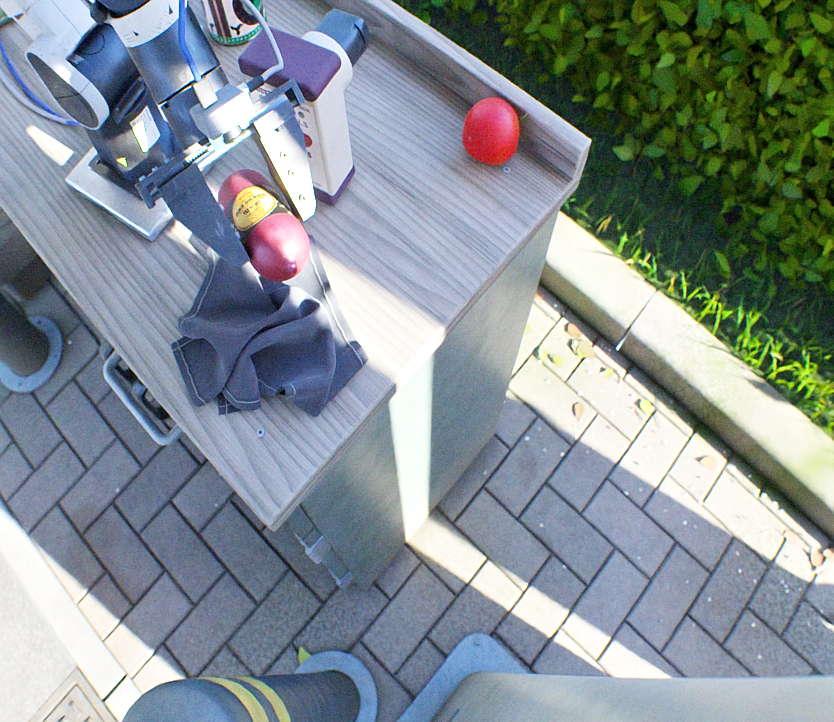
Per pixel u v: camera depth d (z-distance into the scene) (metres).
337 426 0.600
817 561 1.363
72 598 1.356
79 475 1.456
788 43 1.247
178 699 0.477
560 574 1.373
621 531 1.403
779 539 1.388
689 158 1.513
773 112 1.308
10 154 0.724
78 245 0.675
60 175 0.710
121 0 0.434
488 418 1.280
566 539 1.398
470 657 1.308
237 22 0.747
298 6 0.800
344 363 0.612
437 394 0.829
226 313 0.640
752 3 1.263
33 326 1.510
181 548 1.396
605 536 1.402
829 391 1.367
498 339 0.924
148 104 0.624
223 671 1.305
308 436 0.597
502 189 0.692
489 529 1.408
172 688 0.484
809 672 1.282
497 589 1.362
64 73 0.538
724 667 1.294
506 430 1.488
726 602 1.342
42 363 1.544
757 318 1.461
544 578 1.370
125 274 0.661
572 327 1.573
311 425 0.601
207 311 0.642
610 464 1.457
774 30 1.196
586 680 0.402
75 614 1.341
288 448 0.593
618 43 1.481
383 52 0.767
